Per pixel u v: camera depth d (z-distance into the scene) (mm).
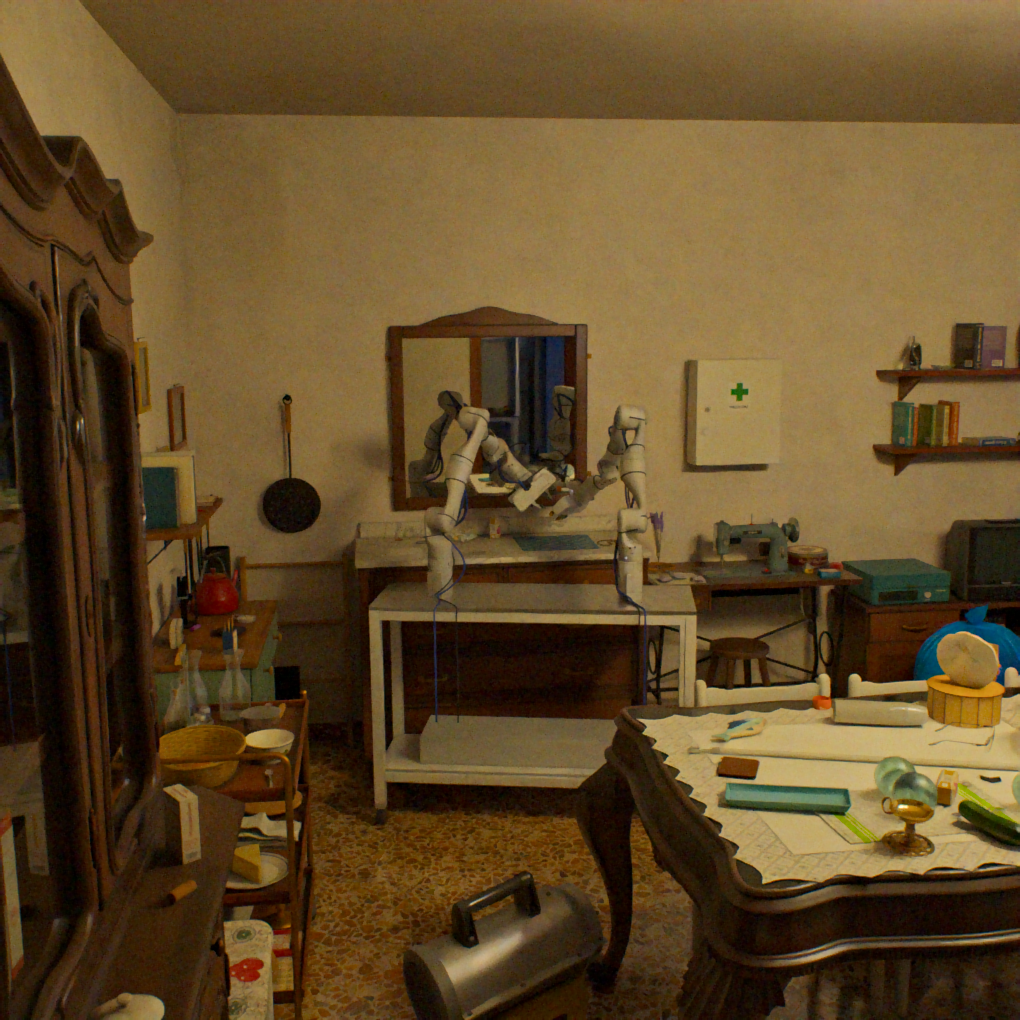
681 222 4872
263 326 4726
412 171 4700
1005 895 2120
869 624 4824
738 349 4993
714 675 4956
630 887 3069
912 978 3150
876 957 2085
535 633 4556
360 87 4095
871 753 2696
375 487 4893
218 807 1949
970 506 5249
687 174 4842
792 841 2240
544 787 4490
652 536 5082
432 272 4776
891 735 2813
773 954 2035
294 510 4799
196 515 3609
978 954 2093
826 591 5228
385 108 4486
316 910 3509
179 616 3986
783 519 5146
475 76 3937
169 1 3009
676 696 5220
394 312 4783
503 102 4393
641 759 2835
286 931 3093
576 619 3953
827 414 5092
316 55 3614
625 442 4238
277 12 3123
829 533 5184
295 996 2793
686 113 4657
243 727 3203
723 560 4868
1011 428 5212
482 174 4737
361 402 4827
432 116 4664
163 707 3427
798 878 2088
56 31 2764
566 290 4858
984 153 4988
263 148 4613
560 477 4572
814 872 2108
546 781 4062
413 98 4299
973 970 3186
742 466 5082
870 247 4992
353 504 4893
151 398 3845
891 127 4918
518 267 4817
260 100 4306
